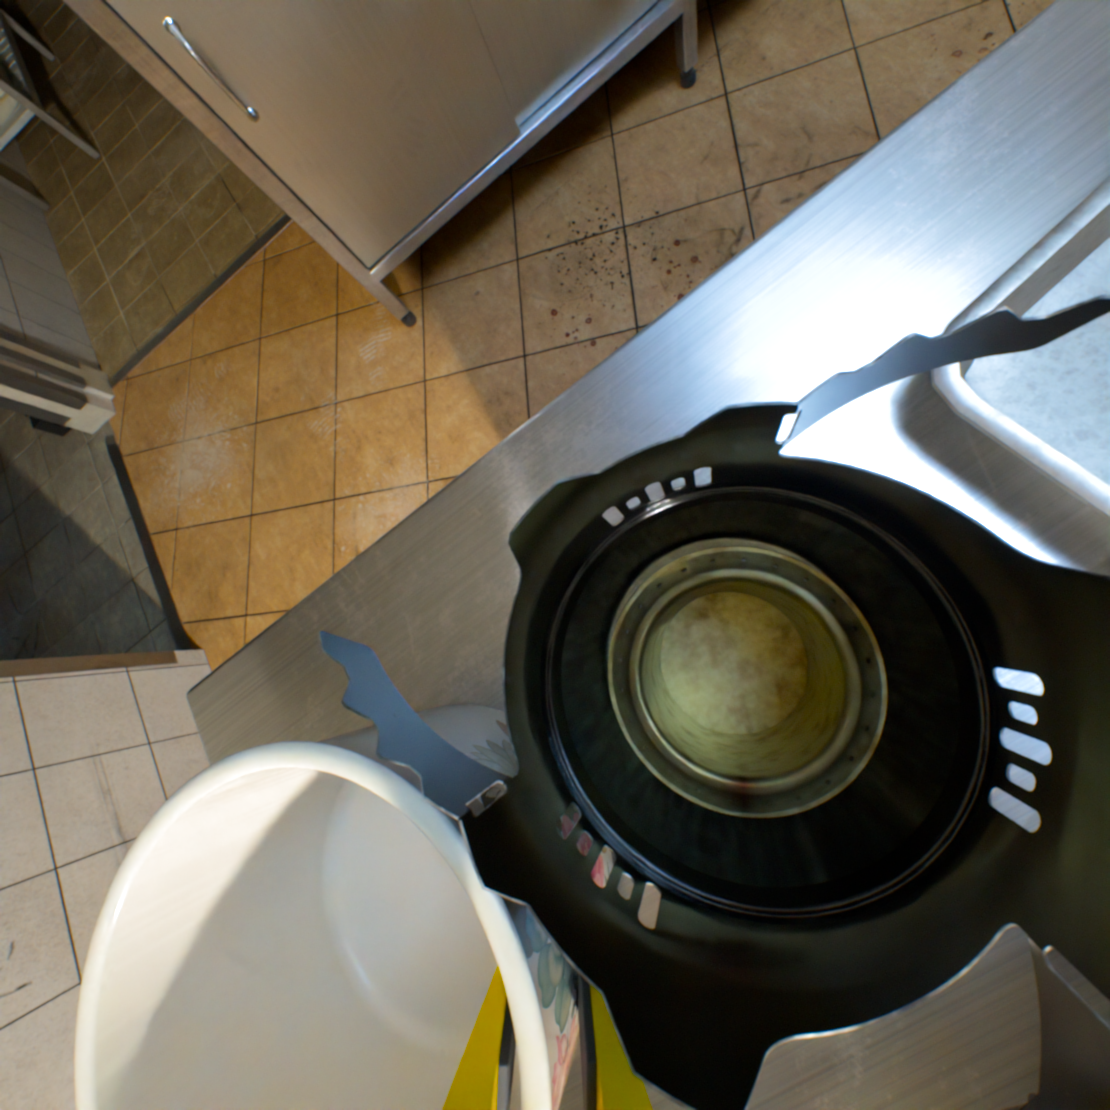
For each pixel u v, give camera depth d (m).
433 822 0.103
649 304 1.176
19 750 0.924
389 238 1.138
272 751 0.118
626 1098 0.081
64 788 0.943
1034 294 0.155
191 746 1.185
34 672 1.018
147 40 0.710
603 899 0.090
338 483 1.346
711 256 1.152
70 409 1.581
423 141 1.015
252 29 0.758
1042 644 0.077
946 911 0.082
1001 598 0.083
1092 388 0.152
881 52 1.123
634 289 1.194
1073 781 0.072
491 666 0.194
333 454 1.369
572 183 1.302
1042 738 0.080
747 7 1.245
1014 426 0.141
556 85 1.091
